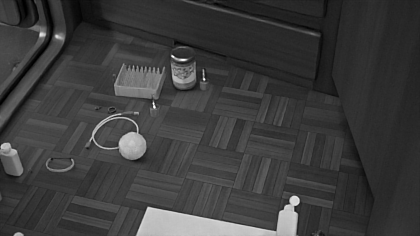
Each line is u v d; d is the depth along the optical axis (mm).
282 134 1576
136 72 1738
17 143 1575
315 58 1601
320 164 1496
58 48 1850
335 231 1348
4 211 1412
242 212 1393
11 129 1614
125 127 1609
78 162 1521
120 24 1905
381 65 1123
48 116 1648
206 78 1709
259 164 1501
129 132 1510
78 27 1956
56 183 1471
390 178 883
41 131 1606
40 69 1776
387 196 878
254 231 1353
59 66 1809
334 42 1565
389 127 1100
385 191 925
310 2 1498
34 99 1702
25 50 2198
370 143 1222
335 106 1650
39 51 1820
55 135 1594
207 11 1674
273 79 1740
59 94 1715
